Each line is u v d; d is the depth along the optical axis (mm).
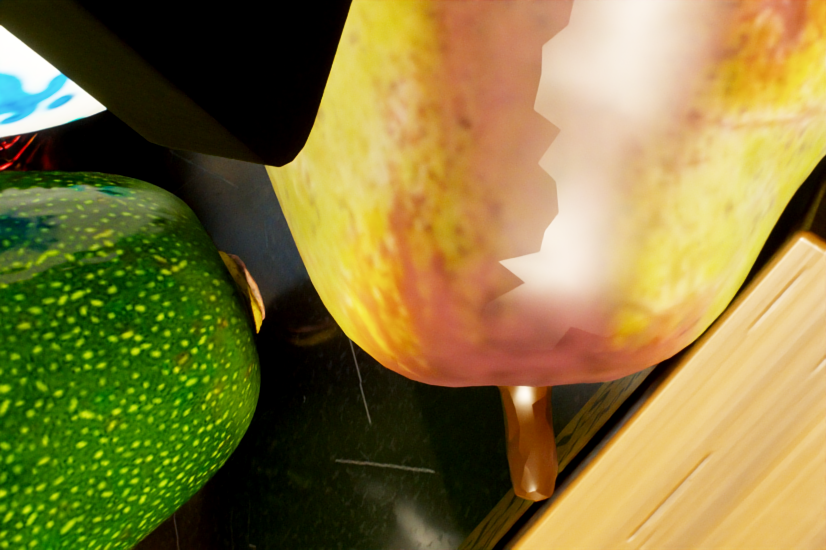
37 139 317
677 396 148
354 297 139
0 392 210
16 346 211
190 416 222
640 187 128
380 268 135
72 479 215
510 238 129
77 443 214
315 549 224
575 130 127
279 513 232
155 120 57
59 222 220
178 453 223
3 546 213
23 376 211
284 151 59
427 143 129
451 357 136
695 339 147
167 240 223
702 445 151
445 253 131
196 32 53
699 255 133
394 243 133
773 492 154
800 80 130
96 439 216
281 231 248
